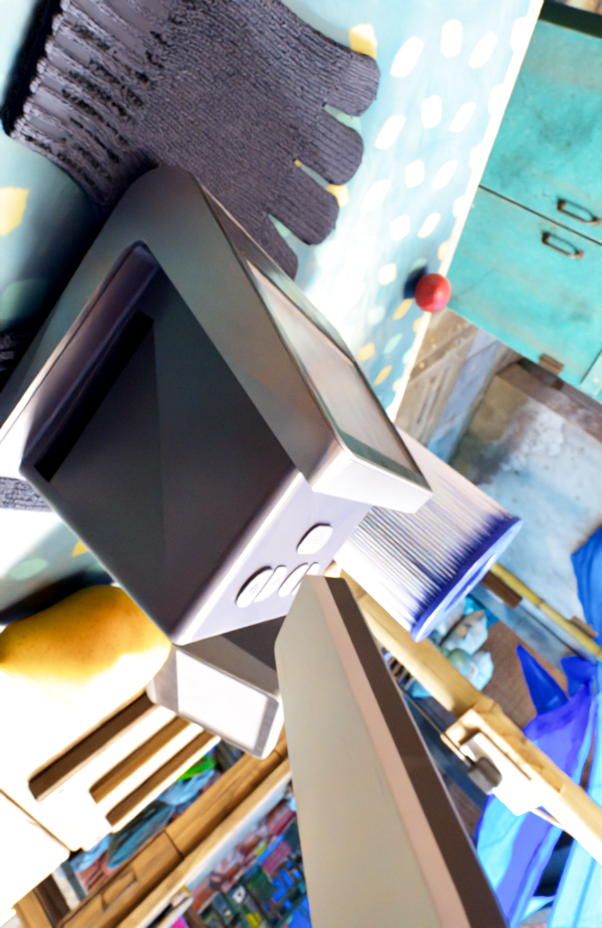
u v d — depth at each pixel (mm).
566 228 1424
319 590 92
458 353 2895
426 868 55
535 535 3954
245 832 2232
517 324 1635
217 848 1848
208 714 395
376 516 346
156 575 161
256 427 155
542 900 5445
